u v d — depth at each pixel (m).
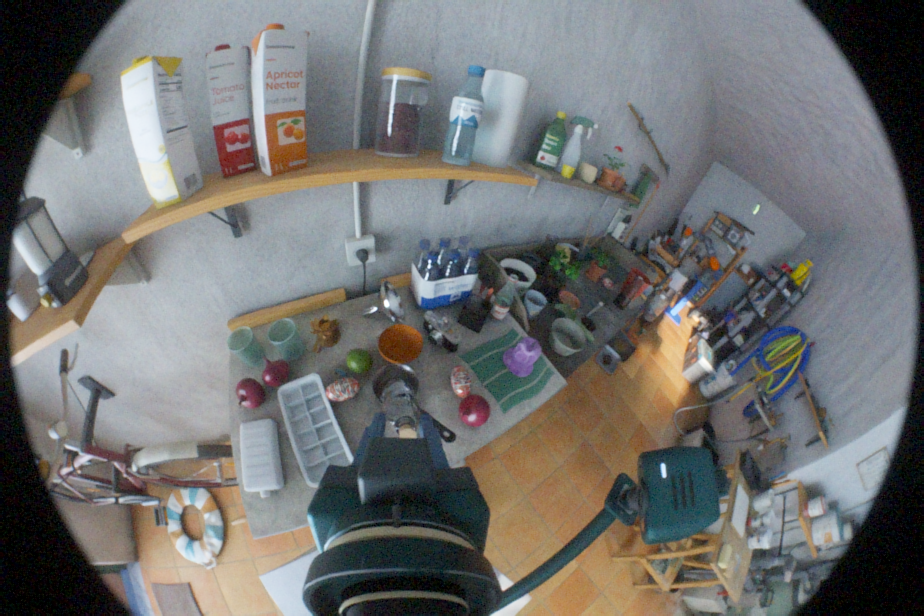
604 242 1.521
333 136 0.371
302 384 0.449
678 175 1.671
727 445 1.005
